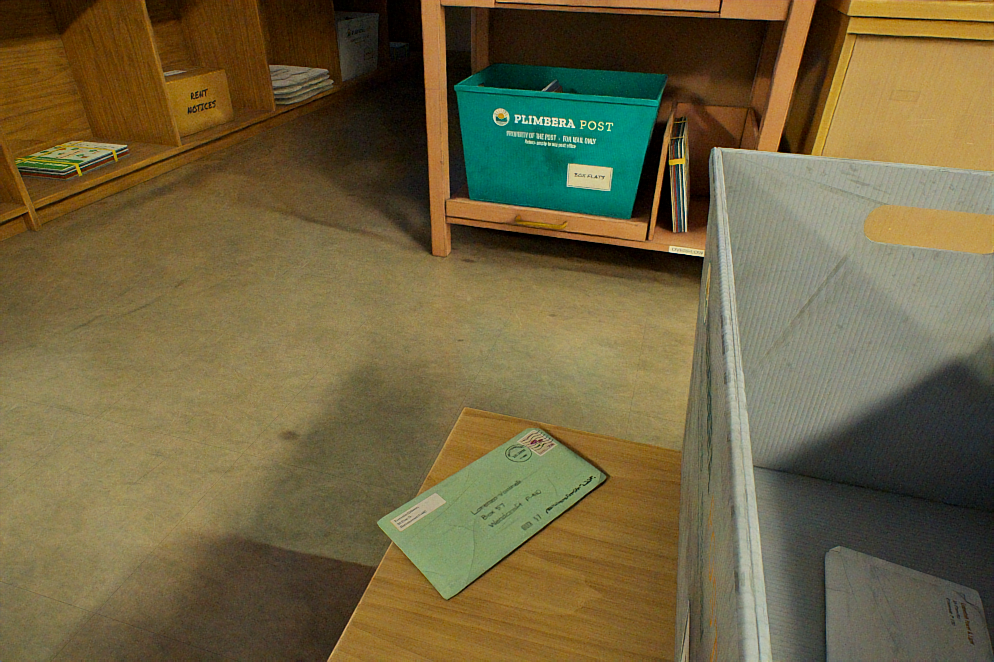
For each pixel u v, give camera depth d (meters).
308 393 1.172
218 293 1.493
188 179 2.183
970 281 0.463
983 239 1.311
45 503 0.936
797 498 0.550
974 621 0.448
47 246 1.700
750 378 0.544
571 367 1.257
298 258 1.662
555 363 1.268
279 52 3.211
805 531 0.520
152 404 1.137
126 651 0.745
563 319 1.416
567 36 1.734
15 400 1.140
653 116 1.373
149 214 1.905
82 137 2.284
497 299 1.490
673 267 1.653
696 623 0.283
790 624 0.448
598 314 1.438
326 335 1.343
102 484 0.970
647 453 0.604
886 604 0.458
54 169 1.894
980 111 1.198
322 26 3.076
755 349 0.531
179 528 0.901
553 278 1.587
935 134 1.238
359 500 0.951
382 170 2.302
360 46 3.391
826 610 0.454
